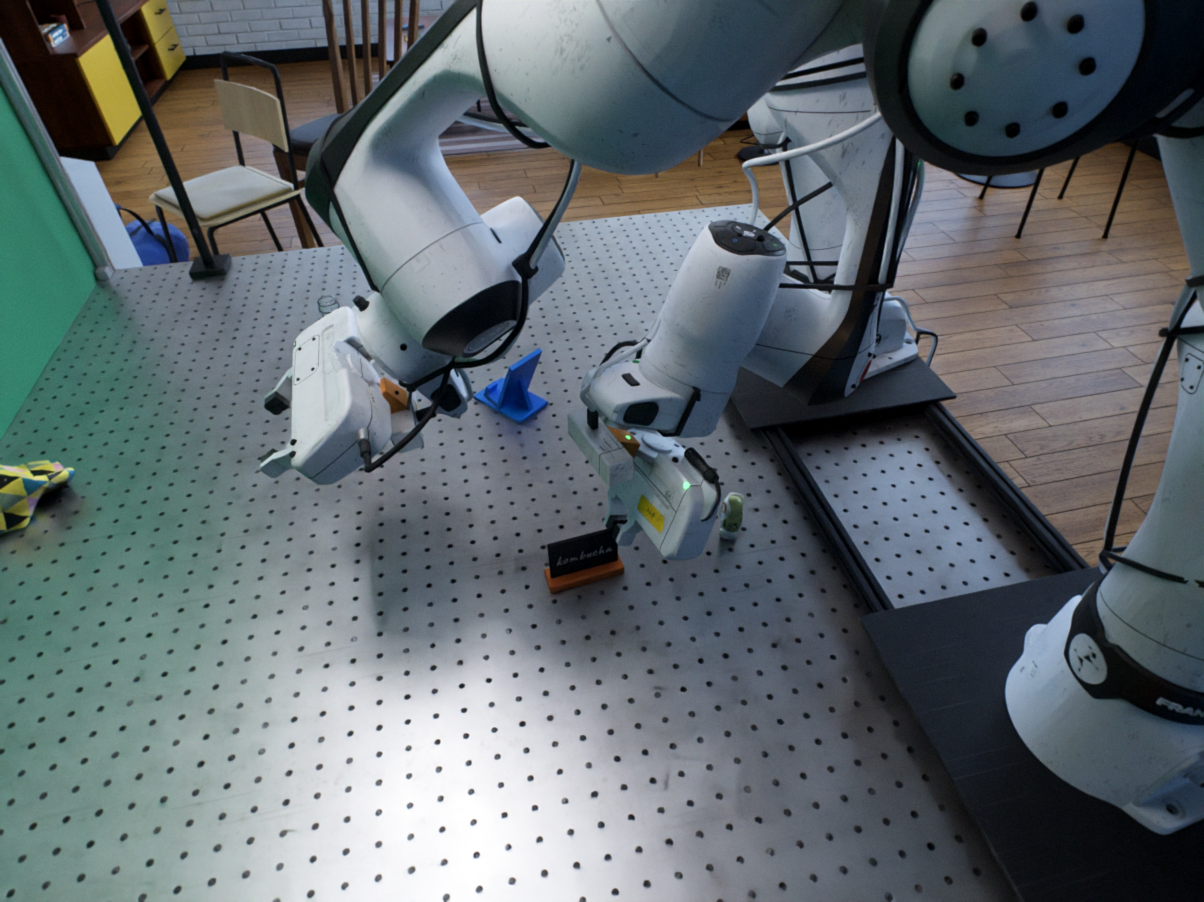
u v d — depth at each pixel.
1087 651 0.534
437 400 0.590
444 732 0.640
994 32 0.223
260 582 0.764
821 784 0.605
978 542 0.802
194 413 0.977
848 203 0.564
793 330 0.644
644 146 0.357
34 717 0.650
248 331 1.129
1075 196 3.681
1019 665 0.643
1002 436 2.285
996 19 0.221
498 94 0.387
